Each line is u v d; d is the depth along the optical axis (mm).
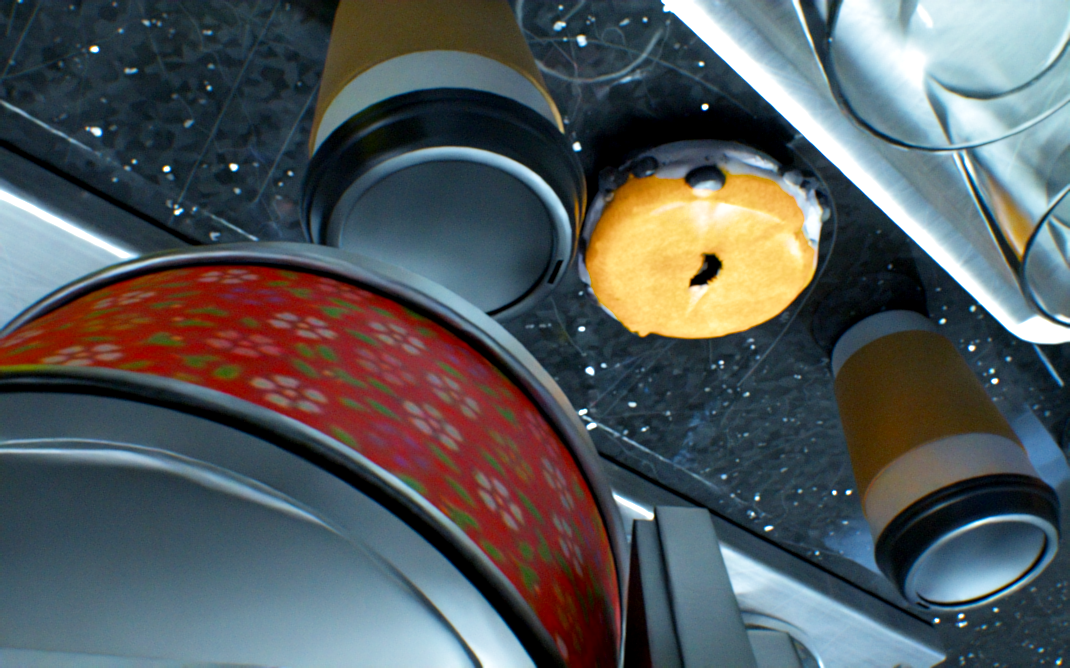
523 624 85
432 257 274
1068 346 502
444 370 112
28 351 92
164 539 87
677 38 366
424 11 285
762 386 490
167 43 341
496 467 103
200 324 100
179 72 348
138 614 89
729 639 85
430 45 271
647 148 383
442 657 89
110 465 86
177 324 99
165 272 121
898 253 447
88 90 348
